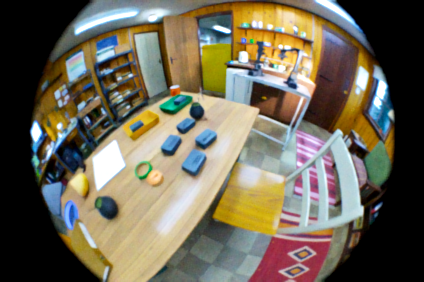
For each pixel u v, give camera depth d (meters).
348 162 0.174
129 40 1.481
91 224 0.157
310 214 0.668
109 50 1.063
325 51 0.787
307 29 0.734
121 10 0.444
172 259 0.499
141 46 1.862
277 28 0.993
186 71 2.174
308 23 0.628
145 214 0.268
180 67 1.998
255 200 0.544
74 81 0.722
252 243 0.612
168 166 0.416
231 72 1.645
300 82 1.151
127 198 0.299
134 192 0.322
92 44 0.718
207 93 2.798
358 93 0.638
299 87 0.912
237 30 1.435
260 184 0.614
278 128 1.691
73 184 0.188
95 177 0.327
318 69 1.093
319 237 0.414
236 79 1.686
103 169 0.369
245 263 0.469
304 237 0.502
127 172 0.383
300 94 0.814
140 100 2.325
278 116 1.705
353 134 0.761
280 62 1.479
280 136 1.549
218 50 2.082
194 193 0.337
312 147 1.326
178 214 0.282
